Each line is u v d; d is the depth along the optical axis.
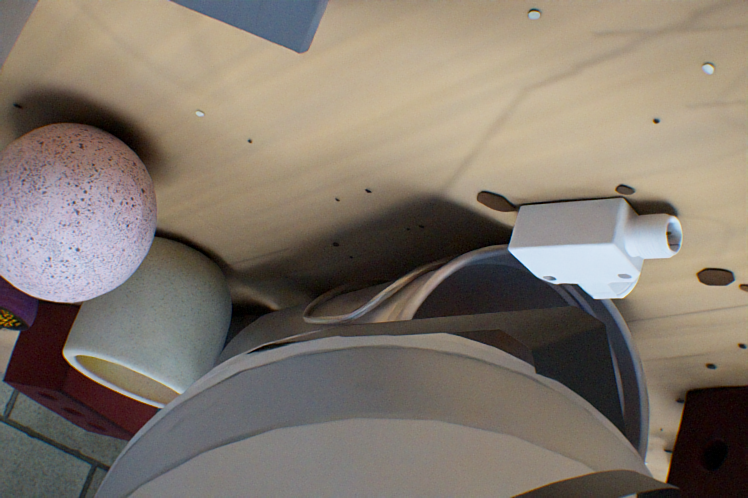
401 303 0.316
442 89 0.271
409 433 0.095
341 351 0.117
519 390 0.113
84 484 1.990
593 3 0.221
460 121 0.282
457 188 0.316
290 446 0.095
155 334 0.402
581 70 0.244
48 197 0.320
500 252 0.321
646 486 0.087
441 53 0.256
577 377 0.126
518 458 0.094
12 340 0.725
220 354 0.418
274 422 0.101
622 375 0.348
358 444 0.093
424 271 0.331
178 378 0.405
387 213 0.346
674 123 0.250
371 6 0.248
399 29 0.253
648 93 0.243
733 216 0.279
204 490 0.091
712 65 0.226
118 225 0.327
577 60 0.241
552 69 0.248
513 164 0.293
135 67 0.311
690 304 0.335
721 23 0.213
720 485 0.367
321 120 0.305
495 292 0.370
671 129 0.253
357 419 0.098
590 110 0.257
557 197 0.301
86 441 2.008
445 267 0.310
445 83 0.268
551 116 0.266
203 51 0.291
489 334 0.396
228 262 0.436
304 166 0.335
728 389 0.385
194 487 0.092
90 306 0.413
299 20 0.232
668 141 0.258
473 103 0.272
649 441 0.474
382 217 0.350
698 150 0.257
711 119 0.244
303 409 0.103
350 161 0.322
